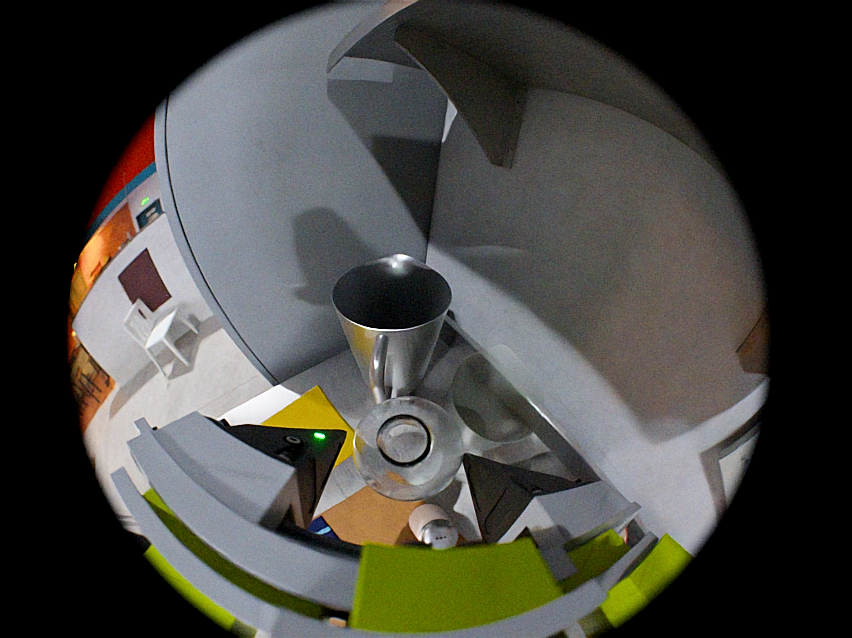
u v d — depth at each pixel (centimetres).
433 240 38.2
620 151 6.8
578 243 17.5
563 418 29.2
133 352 64.9
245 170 11.5
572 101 6.2
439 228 35.2
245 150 9.6
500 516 5.3
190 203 8.7
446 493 25.4
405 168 24.4
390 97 13.4
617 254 13.9
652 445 13.6
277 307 27.6
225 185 10.9
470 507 23.9
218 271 17.0
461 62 5.5
